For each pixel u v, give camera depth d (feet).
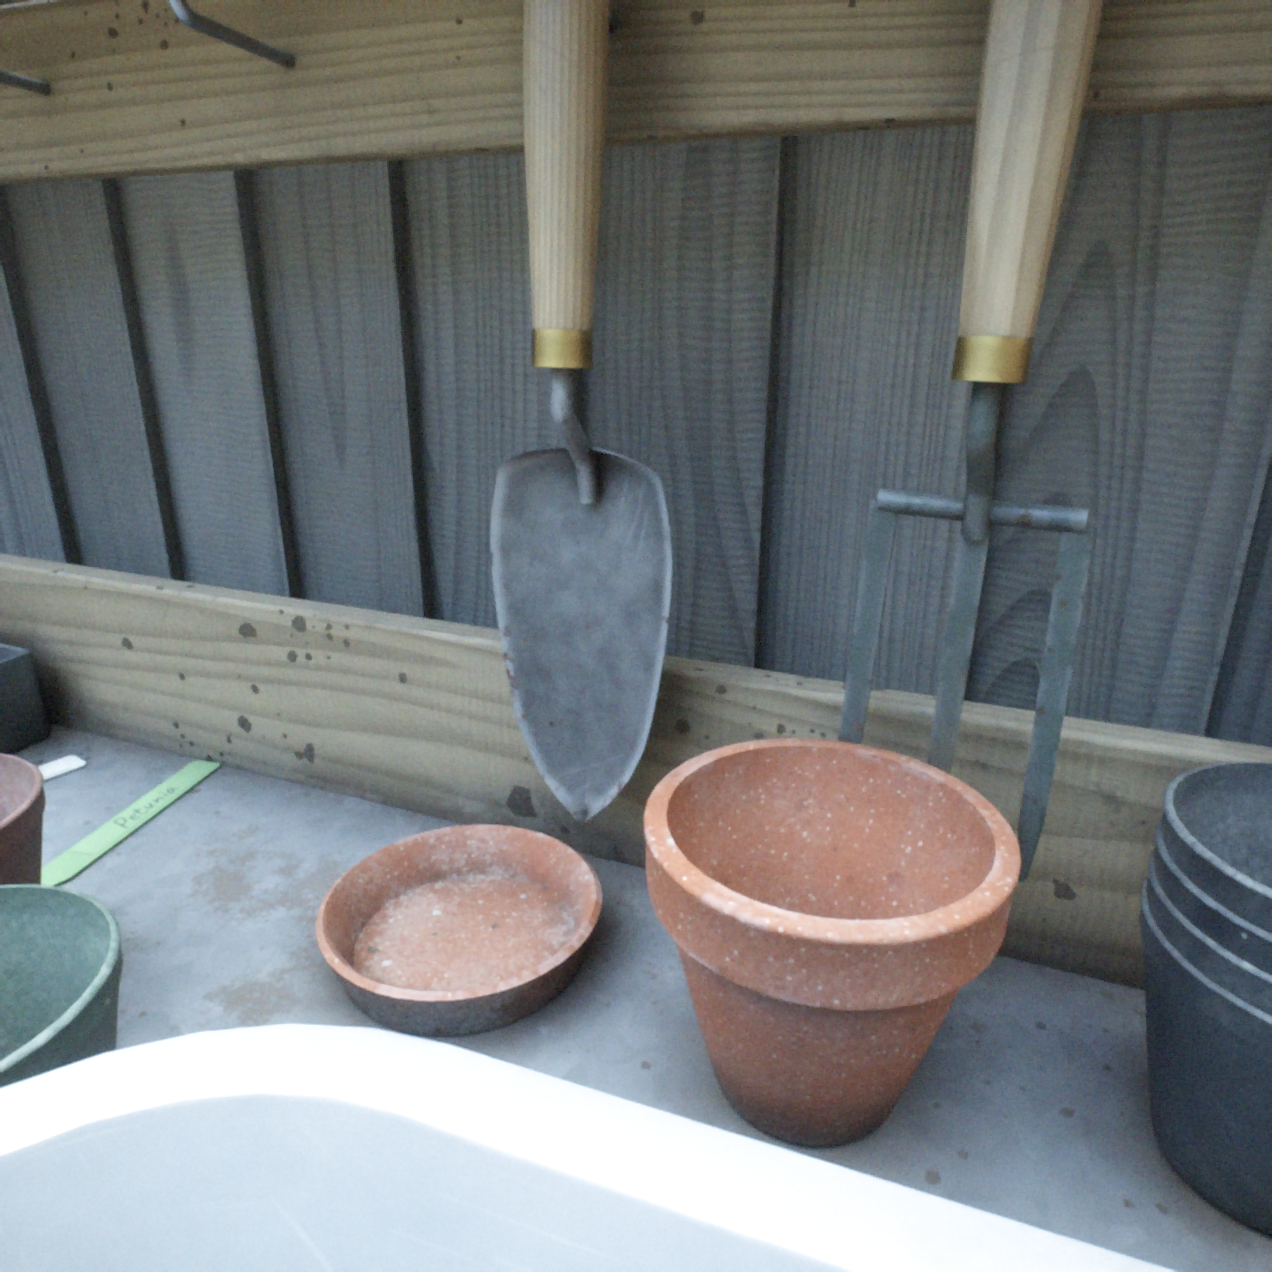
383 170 1.411
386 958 1.153
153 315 1.712
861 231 1.199
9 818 0.997
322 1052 0.565
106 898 1.292
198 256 1.611
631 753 1.190
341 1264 0.543
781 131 1.004
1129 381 1.133
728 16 0.971
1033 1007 1.101
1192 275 1.071
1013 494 1.236
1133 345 1.120
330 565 1.732
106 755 1.700
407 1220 0.529
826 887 1.060
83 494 1.936
